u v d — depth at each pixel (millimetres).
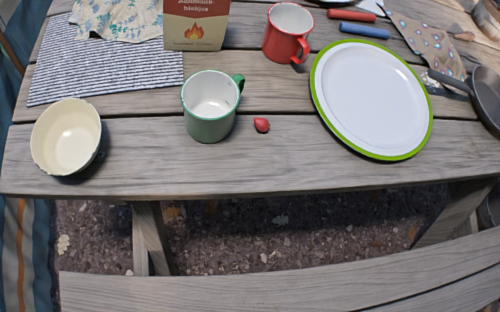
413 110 589
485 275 789
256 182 499
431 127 564
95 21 527
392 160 522
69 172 405
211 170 495
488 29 757
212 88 499
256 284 711
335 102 564
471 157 586
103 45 548
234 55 582
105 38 549
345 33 649
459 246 815
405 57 656
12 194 431
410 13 730
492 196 1297
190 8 466
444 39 638
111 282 658
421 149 569
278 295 708
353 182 522
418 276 766
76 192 448
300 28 578
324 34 637
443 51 637
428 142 578
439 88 641
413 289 750
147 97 525
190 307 669
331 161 530
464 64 697
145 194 468
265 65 583
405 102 593
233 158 508
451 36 733
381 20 677
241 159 509
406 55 659
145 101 522
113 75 527
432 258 790
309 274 736
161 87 533
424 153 567
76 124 481
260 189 496
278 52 558
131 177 472
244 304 689
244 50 604
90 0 546
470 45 740
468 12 821
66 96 499
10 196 443
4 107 714
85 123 480
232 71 568
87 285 643
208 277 702
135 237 746
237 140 520
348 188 529
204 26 510
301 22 565
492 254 820
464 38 723
